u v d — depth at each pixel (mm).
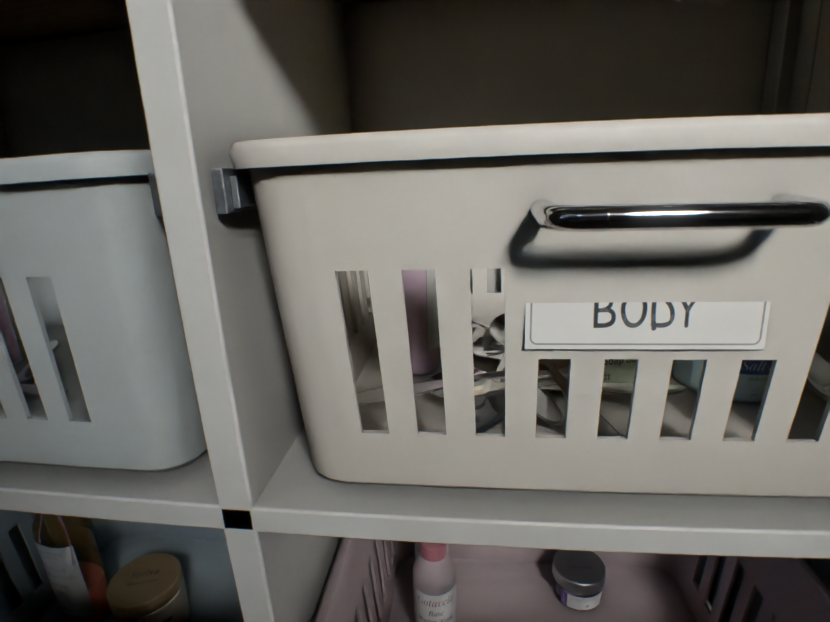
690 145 186
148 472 313
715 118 183
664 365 228
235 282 258
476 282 529
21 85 544
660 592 576
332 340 246
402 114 502
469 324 233
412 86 493
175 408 288
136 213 244
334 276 233
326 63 422
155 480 304
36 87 543
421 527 264
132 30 204
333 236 226
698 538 244
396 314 236
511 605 572
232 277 255
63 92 540
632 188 202
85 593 548
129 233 245
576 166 201
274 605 304
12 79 543
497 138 194
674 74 459
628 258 212
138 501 286
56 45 525
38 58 532
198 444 308
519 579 608
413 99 496
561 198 207
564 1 452
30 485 302
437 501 275
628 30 453
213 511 280
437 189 212
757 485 245
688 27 445
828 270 203
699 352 224
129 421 283
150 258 255
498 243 217
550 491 278
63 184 233
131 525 706
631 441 245
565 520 255
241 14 263
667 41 451
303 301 240
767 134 181
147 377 273
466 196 212
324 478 300
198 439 307
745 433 307
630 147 190
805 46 407
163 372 276
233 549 287
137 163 232
